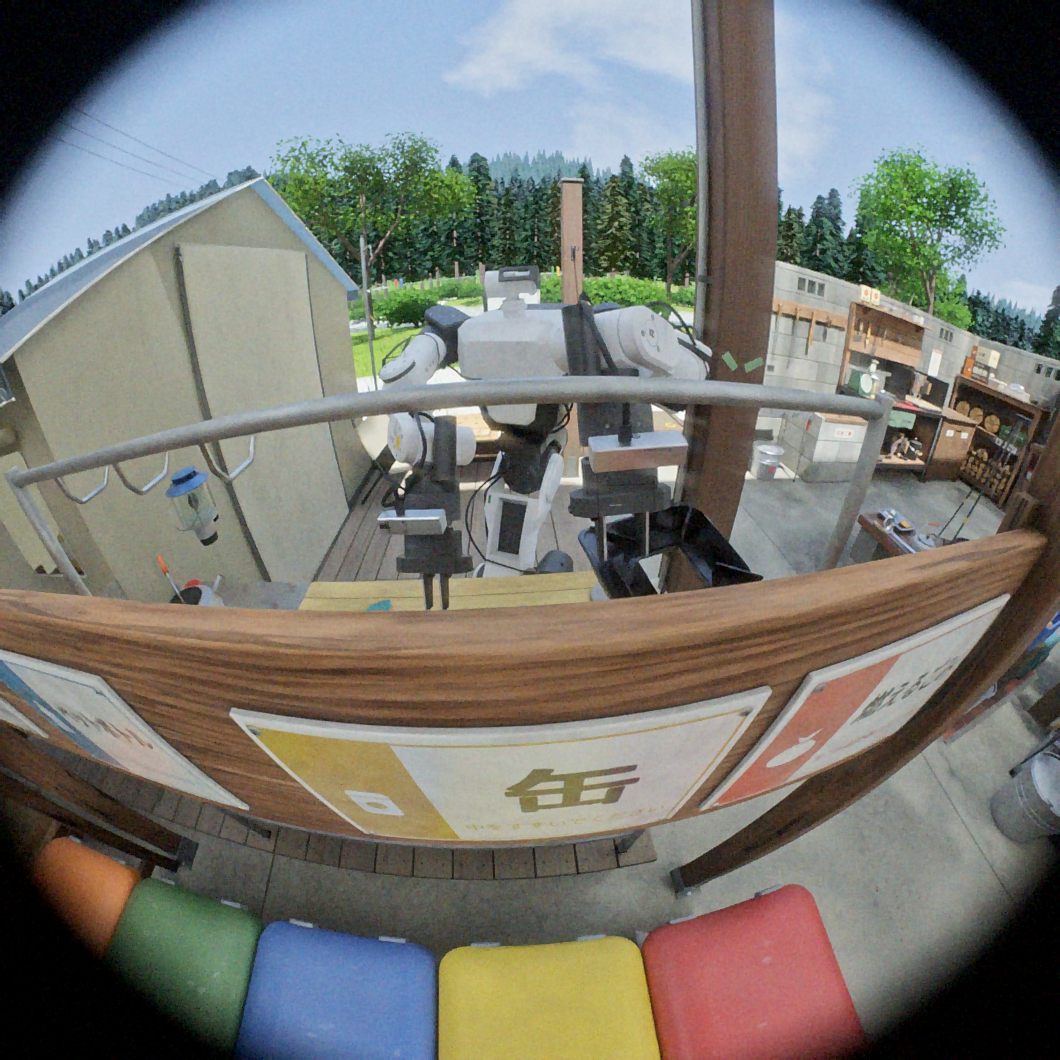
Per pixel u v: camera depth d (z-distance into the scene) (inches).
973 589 5.58
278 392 64.28
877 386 108.93
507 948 15.78
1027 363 83.33
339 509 95.23
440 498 23.08
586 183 1610.39
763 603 4.88
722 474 30.75
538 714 5.26
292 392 69.84
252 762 6.41
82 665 4.65
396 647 4.45
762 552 86.04
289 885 28.92
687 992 11.90
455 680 4.69
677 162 486.73
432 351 33.96
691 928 15.79
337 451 96.01
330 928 25.58
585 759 5.83
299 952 12.96
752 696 5.44
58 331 17.73
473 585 35.80
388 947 14.84
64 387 19.63
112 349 25.03
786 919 14.52
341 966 12.85
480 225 1646.58
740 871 31.63
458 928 28.10
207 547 44.87
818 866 29.28
